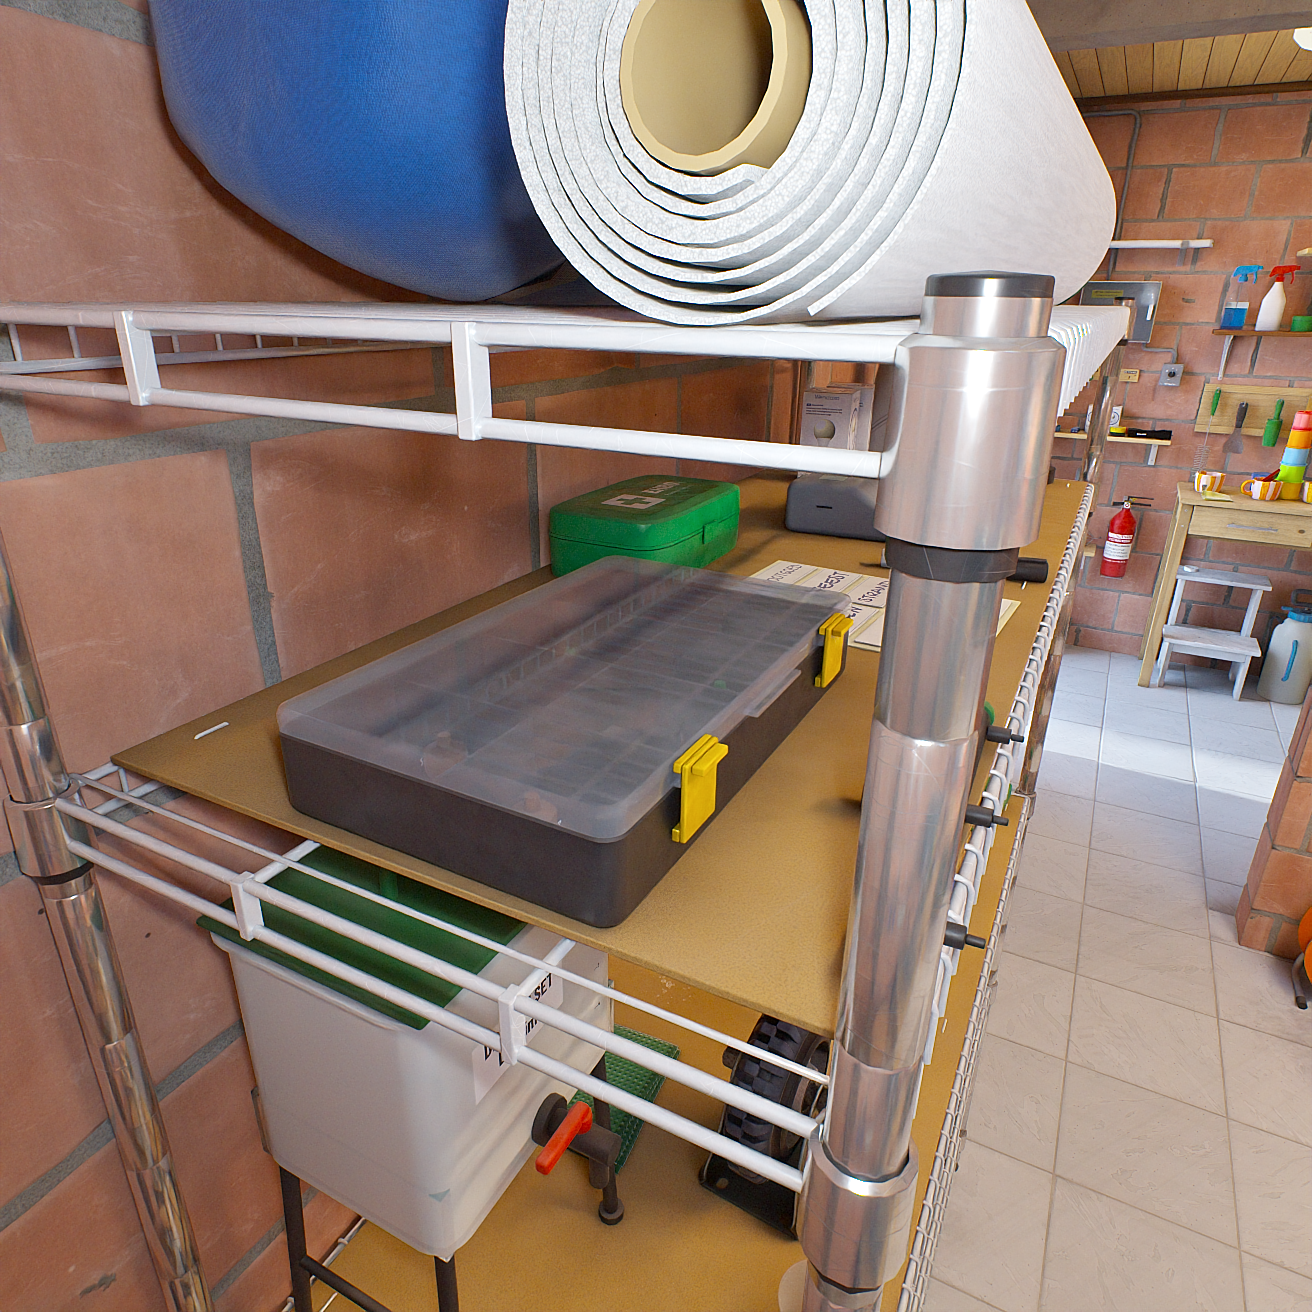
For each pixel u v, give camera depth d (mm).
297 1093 523
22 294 411
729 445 208
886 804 210
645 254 219
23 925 467
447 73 317
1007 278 163
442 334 235
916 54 173
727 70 229
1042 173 275
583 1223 745
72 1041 504
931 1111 852
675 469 1060
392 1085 470
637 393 943
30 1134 492
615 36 198
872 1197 250
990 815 398
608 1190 732
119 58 428
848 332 205
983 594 187
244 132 344
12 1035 472
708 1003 978
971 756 206
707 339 201
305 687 548
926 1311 1494
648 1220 748
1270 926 2303
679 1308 683
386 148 327
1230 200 3538
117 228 442
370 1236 732
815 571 788
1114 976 2240
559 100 209
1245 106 3424
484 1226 741
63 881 449
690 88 219
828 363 1506
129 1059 502
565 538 740
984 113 189
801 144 188
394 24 304
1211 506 3569
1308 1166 1754
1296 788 2166
